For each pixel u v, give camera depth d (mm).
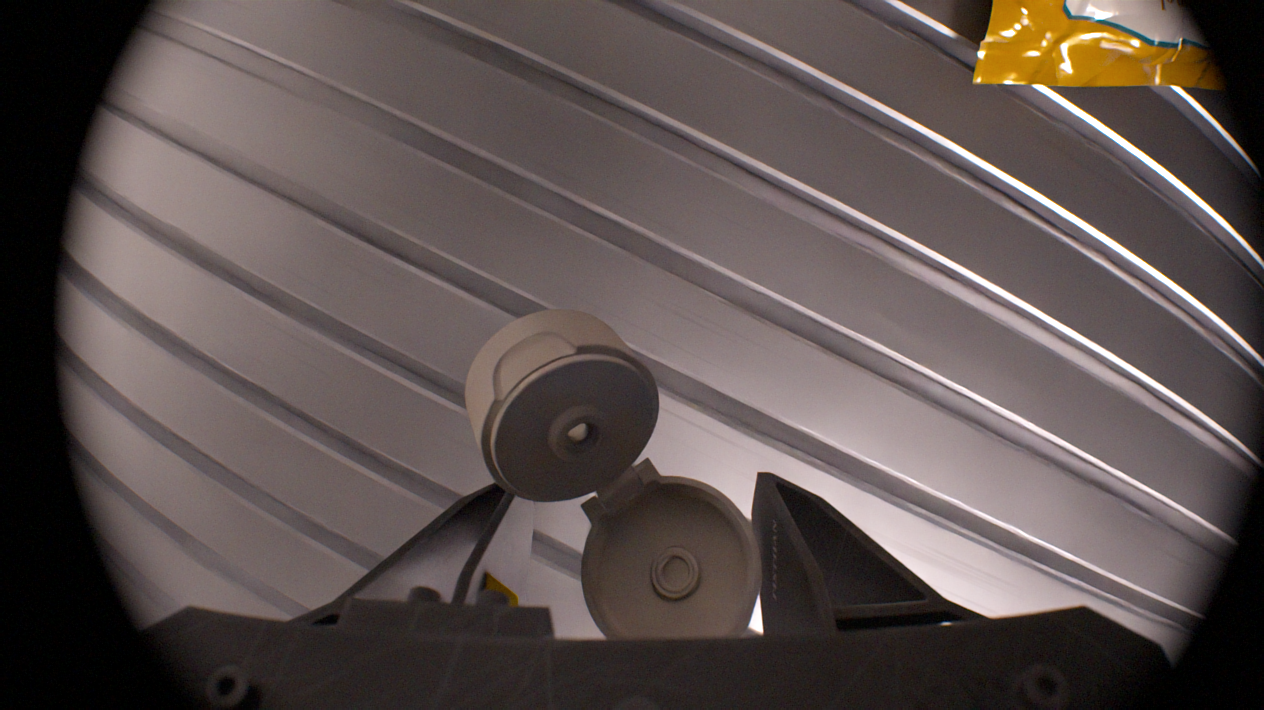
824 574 109
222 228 180
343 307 182
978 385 183
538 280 181
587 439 106
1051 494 186
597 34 176
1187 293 181
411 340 183
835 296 181
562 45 176
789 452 186
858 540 98
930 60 176
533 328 106
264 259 181
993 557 187
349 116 190
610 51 177
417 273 182
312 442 186
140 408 185
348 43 176
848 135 178
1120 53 159
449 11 176
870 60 176
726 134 178
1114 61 164
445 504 191
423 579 98
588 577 110
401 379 185
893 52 176
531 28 176
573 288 182
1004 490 186
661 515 122
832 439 185
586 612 189
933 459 185
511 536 102
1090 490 186
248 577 197
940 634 50
